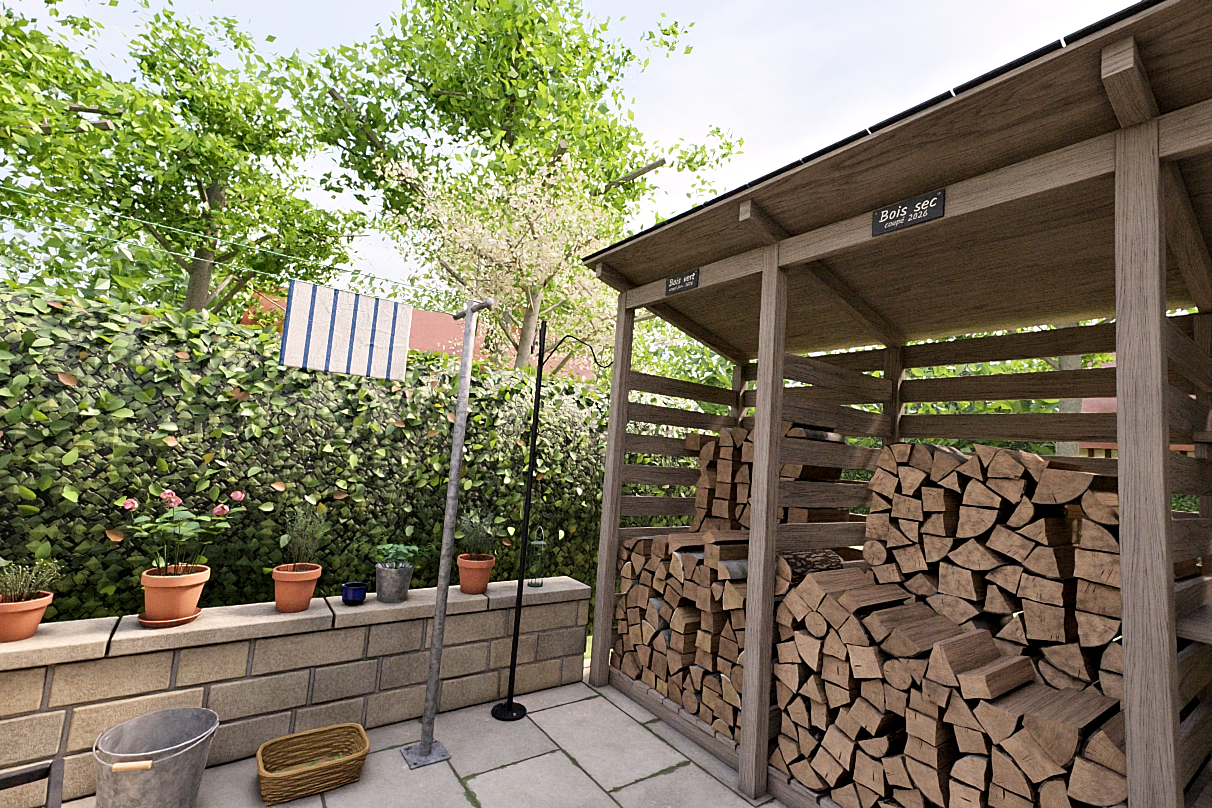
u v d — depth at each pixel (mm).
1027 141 1453
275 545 2417
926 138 1528
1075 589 1726
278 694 1931
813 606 1845
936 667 1528
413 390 2854
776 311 2020
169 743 1680
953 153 1550
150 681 1735
